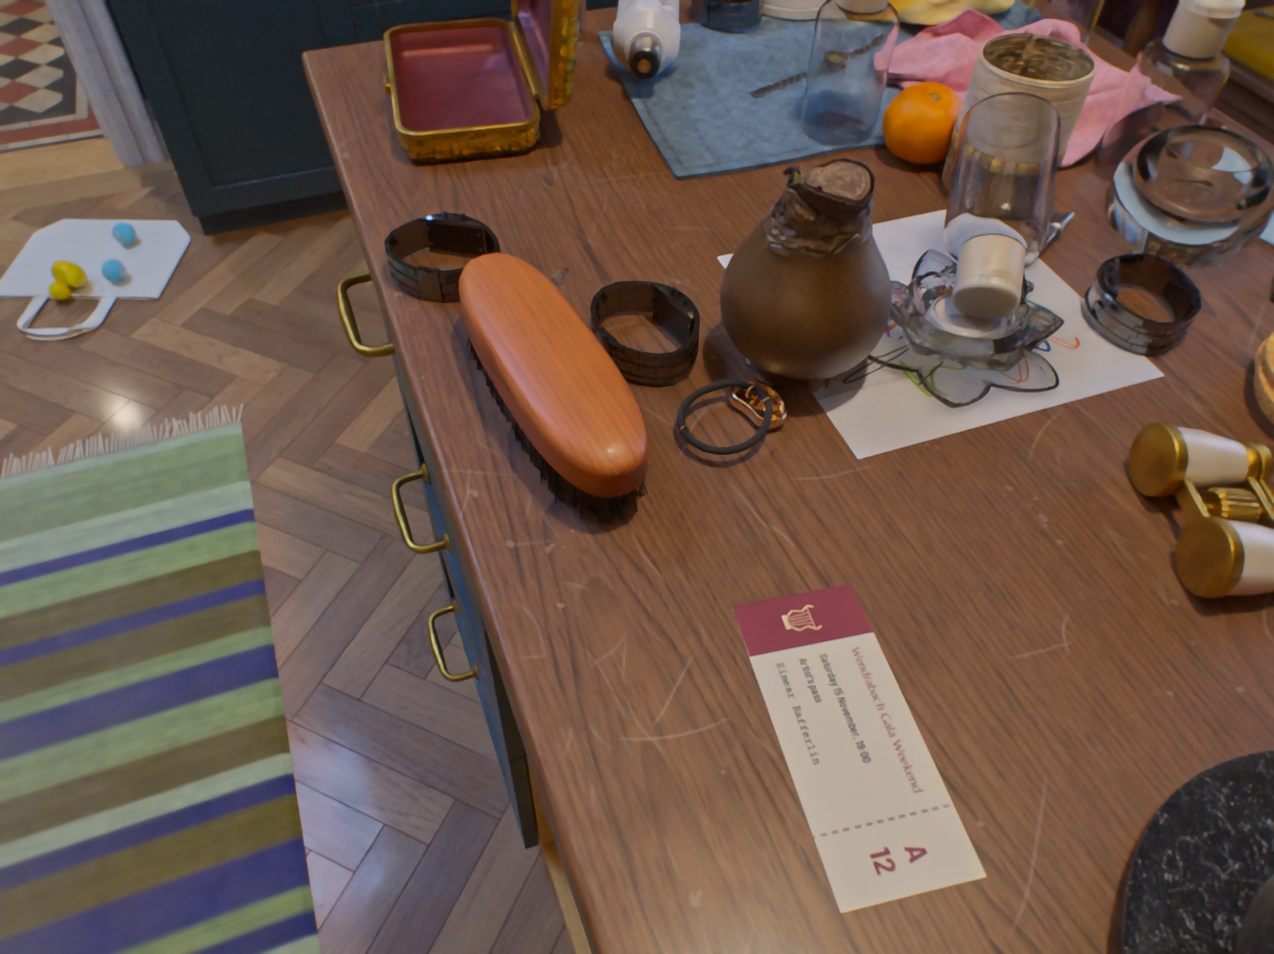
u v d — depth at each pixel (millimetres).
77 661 1417
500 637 428
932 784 384
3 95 2583
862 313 484
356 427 1760
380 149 708
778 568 455
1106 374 552
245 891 1201
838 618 436
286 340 1921
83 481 1654
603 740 395
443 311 581
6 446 1713
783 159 700
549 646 424
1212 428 524
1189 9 606
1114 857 366
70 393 1808
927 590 448
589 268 613
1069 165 709
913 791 381
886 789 382
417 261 615
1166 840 363
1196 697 413
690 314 541
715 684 413
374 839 1252
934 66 750
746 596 444
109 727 1347
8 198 2248
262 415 1777
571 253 624
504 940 1172
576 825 371
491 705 1004
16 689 1384
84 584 1510
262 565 1546
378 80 781
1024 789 383
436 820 1271
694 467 498
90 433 1738
